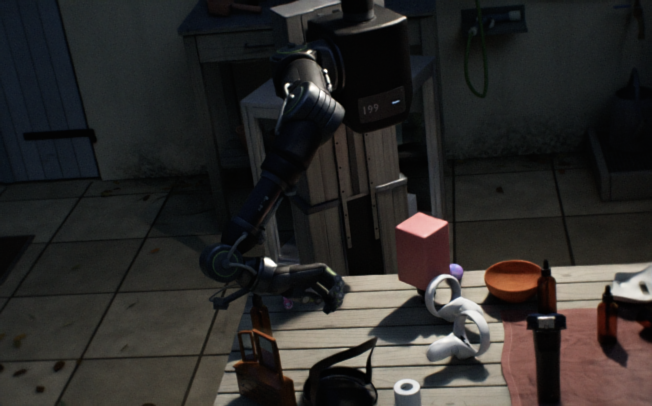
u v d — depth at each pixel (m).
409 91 2.059
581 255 3.545
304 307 2.111
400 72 2.026
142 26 4.225
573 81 4.141
